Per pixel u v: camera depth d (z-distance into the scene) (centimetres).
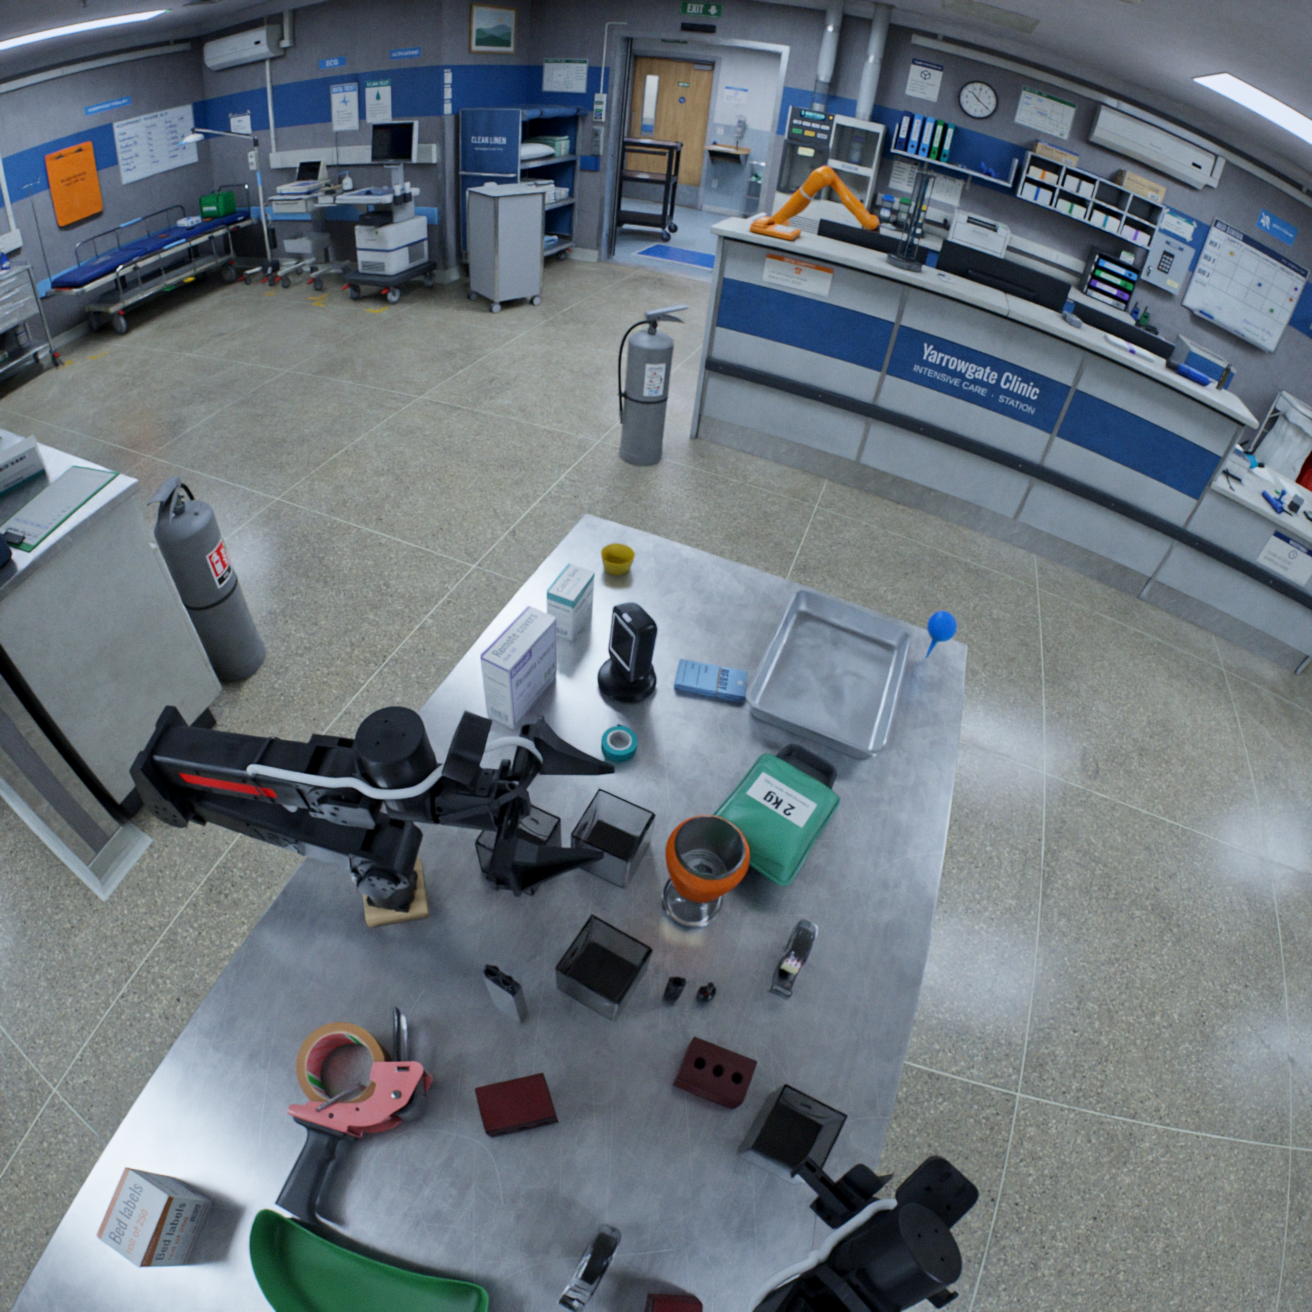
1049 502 284.8
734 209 793.3
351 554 258.8
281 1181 54.9
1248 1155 120.6
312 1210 51.2
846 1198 43.1
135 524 143.3
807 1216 58.6
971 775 211.9
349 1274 49.3
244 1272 46.9
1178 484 248.8
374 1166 58.2
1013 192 401.7
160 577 157.0
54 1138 104.9
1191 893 183.0
